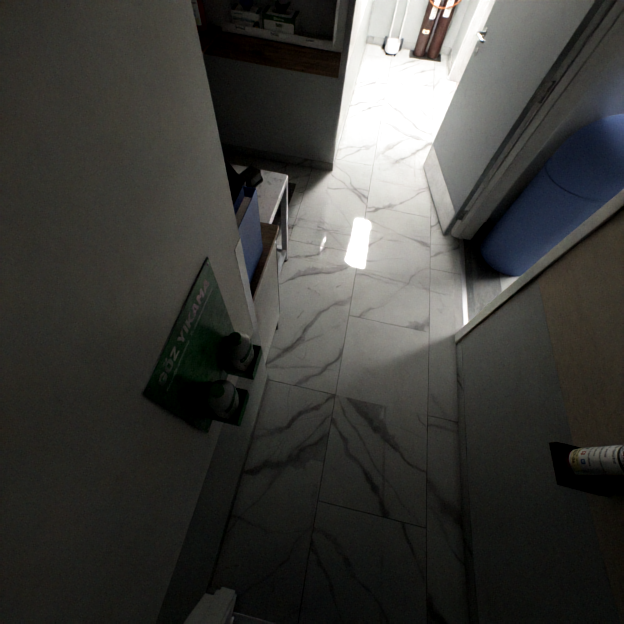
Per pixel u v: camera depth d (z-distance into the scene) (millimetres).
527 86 1757
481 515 1509
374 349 2109
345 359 2062
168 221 474
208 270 657
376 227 2672
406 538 1597
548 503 1153
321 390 1951
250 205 1020
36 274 283
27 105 251
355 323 2199
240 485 1671
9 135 242
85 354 361
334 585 1492
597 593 946
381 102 3684
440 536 1610
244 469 1710
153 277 465
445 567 1551
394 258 2512
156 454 602
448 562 1561
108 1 305
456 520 1648
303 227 2624
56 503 371
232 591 1440
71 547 417
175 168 463
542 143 1914
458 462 1787
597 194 1805
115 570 547
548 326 1327
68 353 337
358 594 1482
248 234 1067
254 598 1455
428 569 1543
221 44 2306
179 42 417
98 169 326
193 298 612
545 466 1195
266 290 1481
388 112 3585
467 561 1542
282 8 2019
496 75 2028
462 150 2388
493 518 1422
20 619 364
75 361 349
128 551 577
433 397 1967
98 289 360
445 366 2076
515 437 1382
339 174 2993
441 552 1578
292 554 1539
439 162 2764
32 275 279
